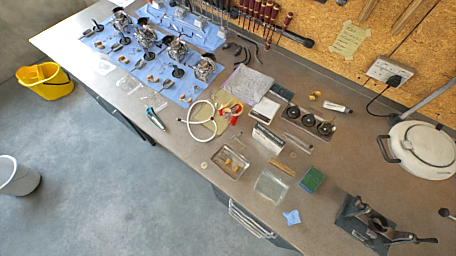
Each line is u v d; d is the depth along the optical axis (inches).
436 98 33.89
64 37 49.75
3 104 82.91
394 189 33.07
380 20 30.89
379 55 34.47
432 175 22.01
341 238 29.66
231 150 35.87
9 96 84.84
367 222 28.09
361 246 29.20
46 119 79.74
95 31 50.51
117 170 70.34
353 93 42.35
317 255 28.63
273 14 39.25
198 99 41.26
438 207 31.82
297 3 36.54
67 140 75.55
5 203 64.93
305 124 38.24
